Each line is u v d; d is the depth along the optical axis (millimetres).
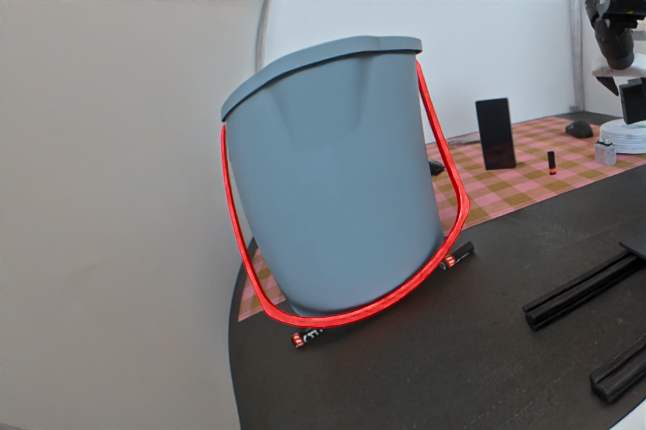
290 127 155
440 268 335
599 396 199
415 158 300
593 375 196
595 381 192
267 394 100
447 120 945
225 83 184
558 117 1183
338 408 146
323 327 215
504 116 598
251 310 188
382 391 177
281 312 165
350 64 181
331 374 174
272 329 185
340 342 211
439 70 871
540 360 228
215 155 179
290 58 125
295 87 144
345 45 164
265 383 111
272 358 150
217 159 191
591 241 392
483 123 597
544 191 534
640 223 431
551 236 404
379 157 242
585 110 1294
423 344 231
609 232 411
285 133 154
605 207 477
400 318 256
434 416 169
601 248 377
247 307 188
